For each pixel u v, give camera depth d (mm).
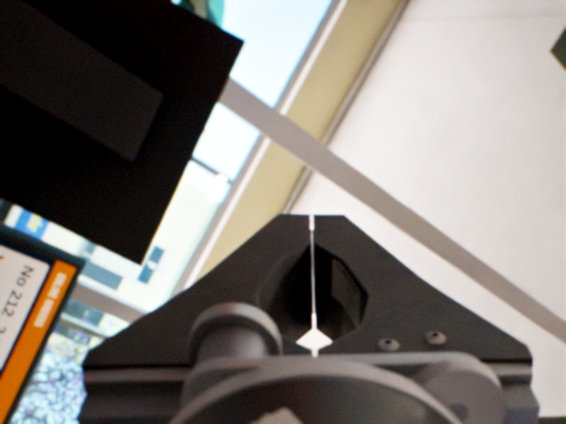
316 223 183
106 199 382
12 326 516
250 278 154
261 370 98
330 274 172
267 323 118
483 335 138
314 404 90
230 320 116
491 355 132
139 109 366
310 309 183
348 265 162
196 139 382
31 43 333
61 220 381
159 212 384
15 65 332
